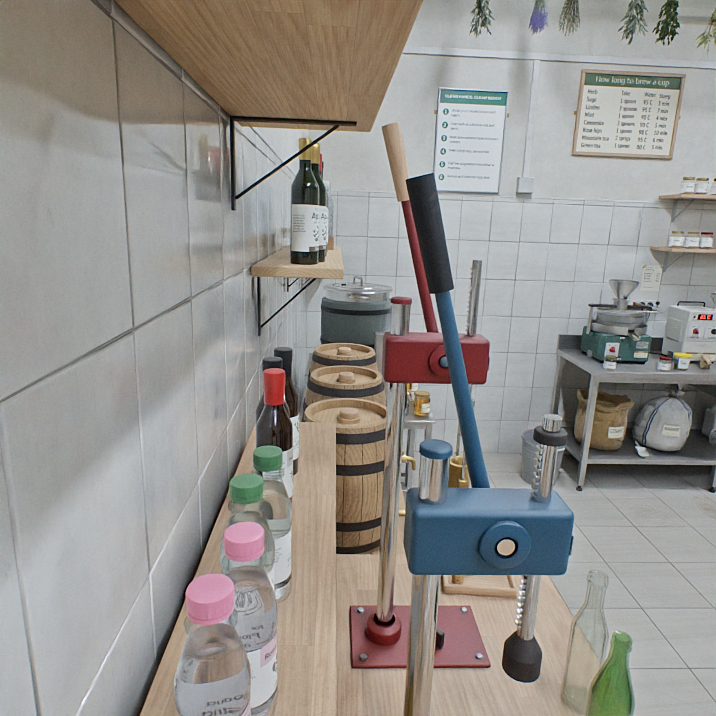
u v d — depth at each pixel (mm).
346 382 1699
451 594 1120
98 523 424
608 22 3330
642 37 3358
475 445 594
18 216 308
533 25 2920
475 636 998
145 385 524
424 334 869
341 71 593
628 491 3476
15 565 313
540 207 3580
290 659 532
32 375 326
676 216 3592
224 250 884
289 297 2211
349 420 1365
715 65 3403
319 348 2076
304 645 550
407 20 436
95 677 430
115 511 458
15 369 308
